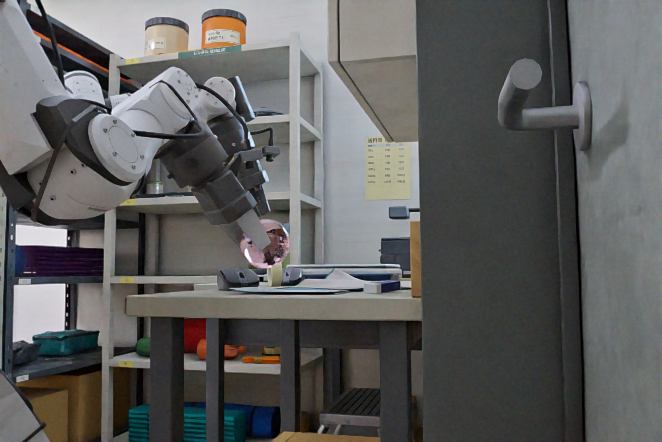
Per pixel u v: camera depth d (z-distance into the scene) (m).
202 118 1.218
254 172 1.188
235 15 2.627
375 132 2.700
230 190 0.860
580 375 0.484
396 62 0.779
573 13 0.483
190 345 2.654
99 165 0.573
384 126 1.131
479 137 0.535
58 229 3.104
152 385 0.778
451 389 0.523
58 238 3.100
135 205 2.531
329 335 1.385
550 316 0.507
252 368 2.332
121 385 2.776
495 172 0.528
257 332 1.431
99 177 0.587
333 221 2.718
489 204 0.528
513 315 0.515
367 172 2.694
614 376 0.371
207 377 1.413
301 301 0.713
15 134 0.546
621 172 0.341
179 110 0.782
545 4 0.528
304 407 2.685
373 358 2.622
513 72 0.342
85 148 0.564
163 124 0.769
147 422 2.481
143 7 3.077
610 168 0.369
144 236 2.946
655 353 0.280
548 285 0.509
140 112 0.751
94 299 3.014
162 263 2.928
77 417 2.478
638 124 0.300
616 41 0.340
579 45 0.462
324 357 2.660
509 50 0.534
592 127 0.423
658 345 0.275
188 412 2.468
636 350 0.316
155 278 2.474
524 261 0.516
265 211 1.203
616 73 0.343
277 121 2.387
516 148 0.525
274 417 2.562
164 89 0.773
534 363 0.507
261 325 1.430
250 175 1.166
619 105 0.339
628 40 0.313
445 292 0.532
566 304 0.491
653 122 0.274
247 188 1.171
